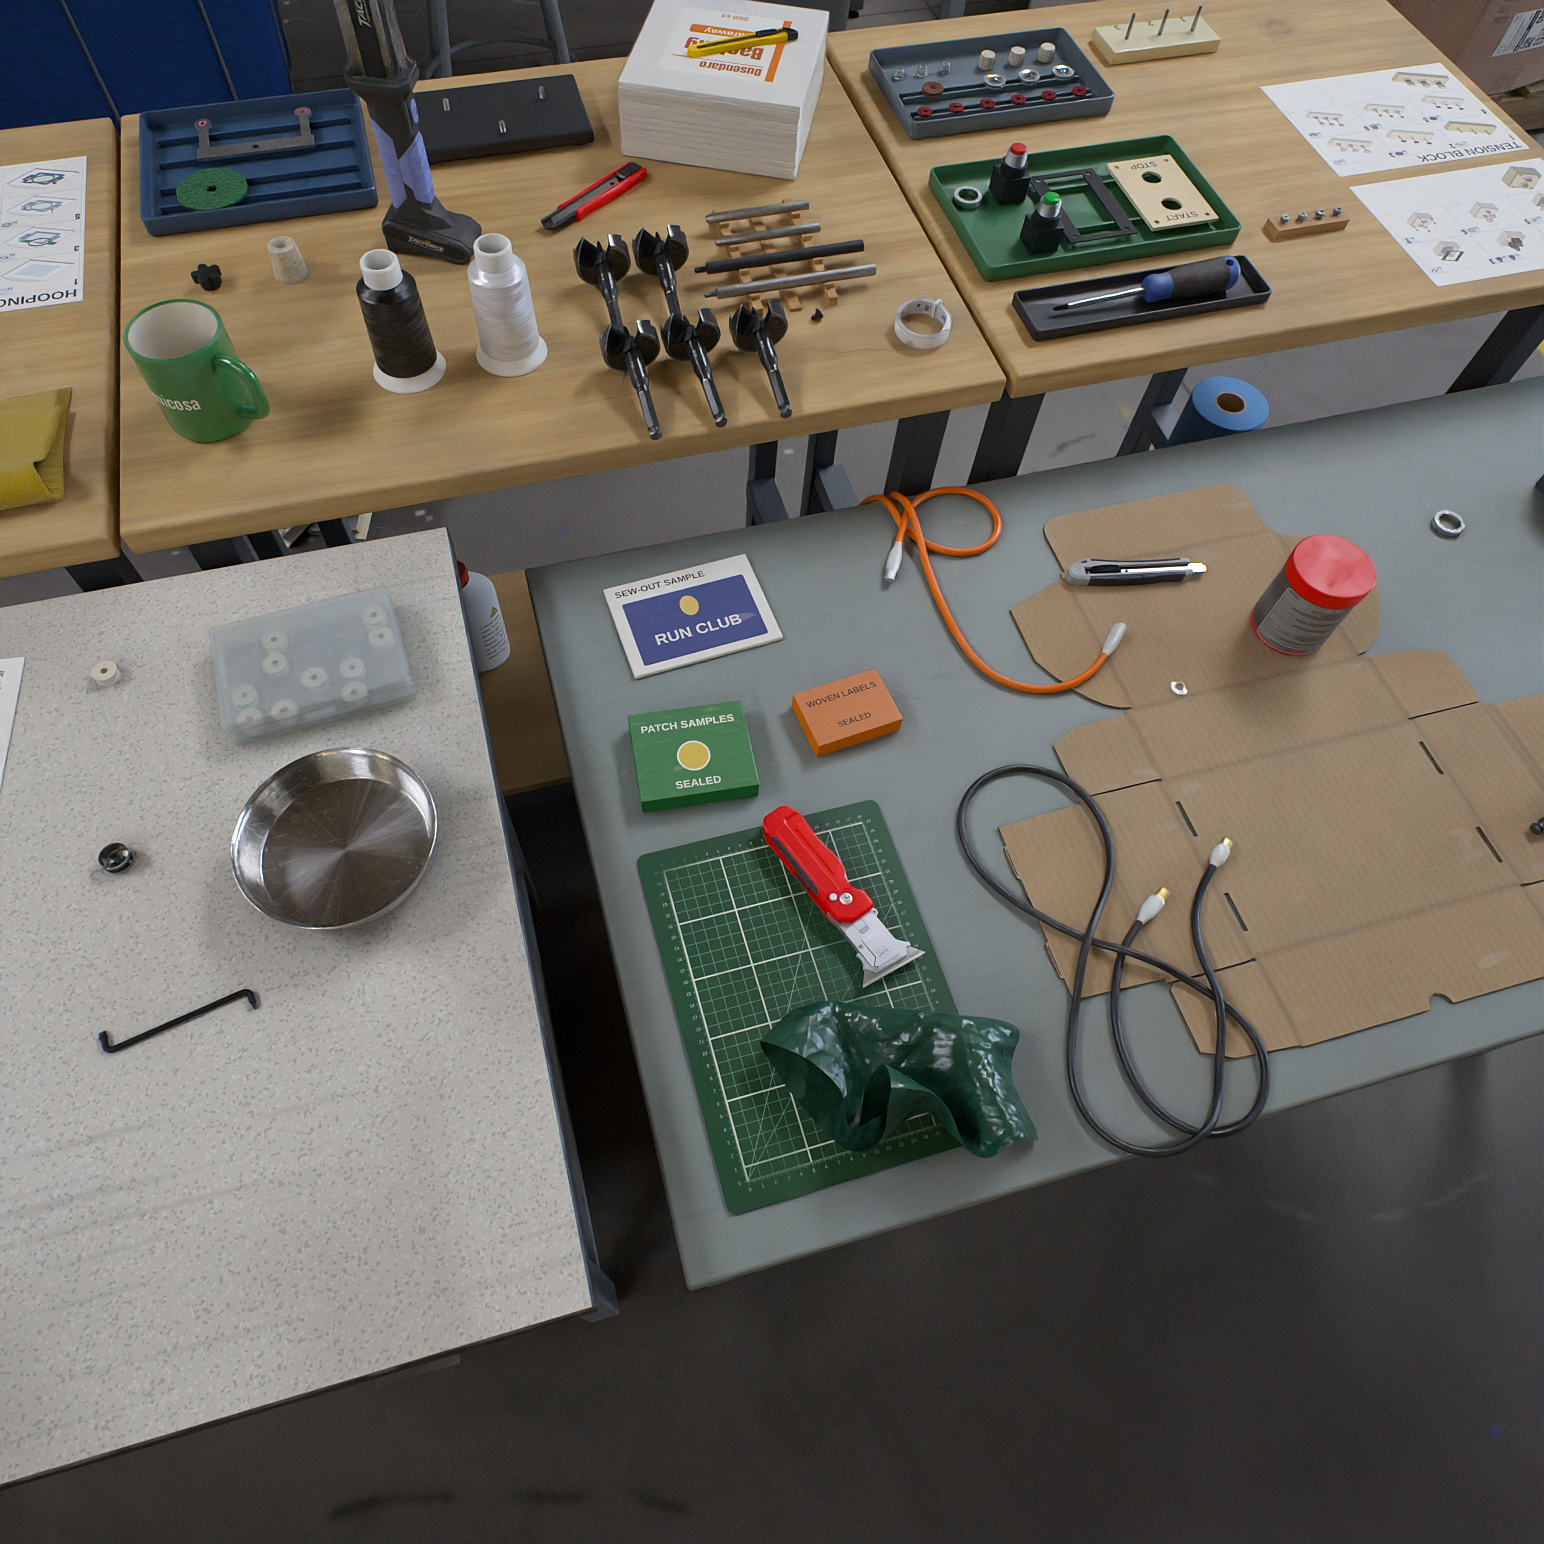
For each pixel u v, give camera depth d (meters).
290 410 1.028
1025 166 1.185
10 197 1.171
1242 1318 1.479
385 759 0.847
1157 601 1.095
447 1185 0.731
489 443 1.015
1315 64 1.384
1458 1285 1.508
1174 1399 1.429
